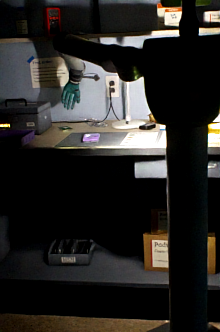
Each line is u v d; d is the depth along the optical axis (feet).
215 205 8.920
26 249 8.700
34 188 9.390
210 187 8.845
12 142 6.787
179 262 5.828
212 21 7.392
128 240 8.867
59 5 8.405
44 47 8.638
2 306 8.277
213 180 8.802
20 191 9.452
